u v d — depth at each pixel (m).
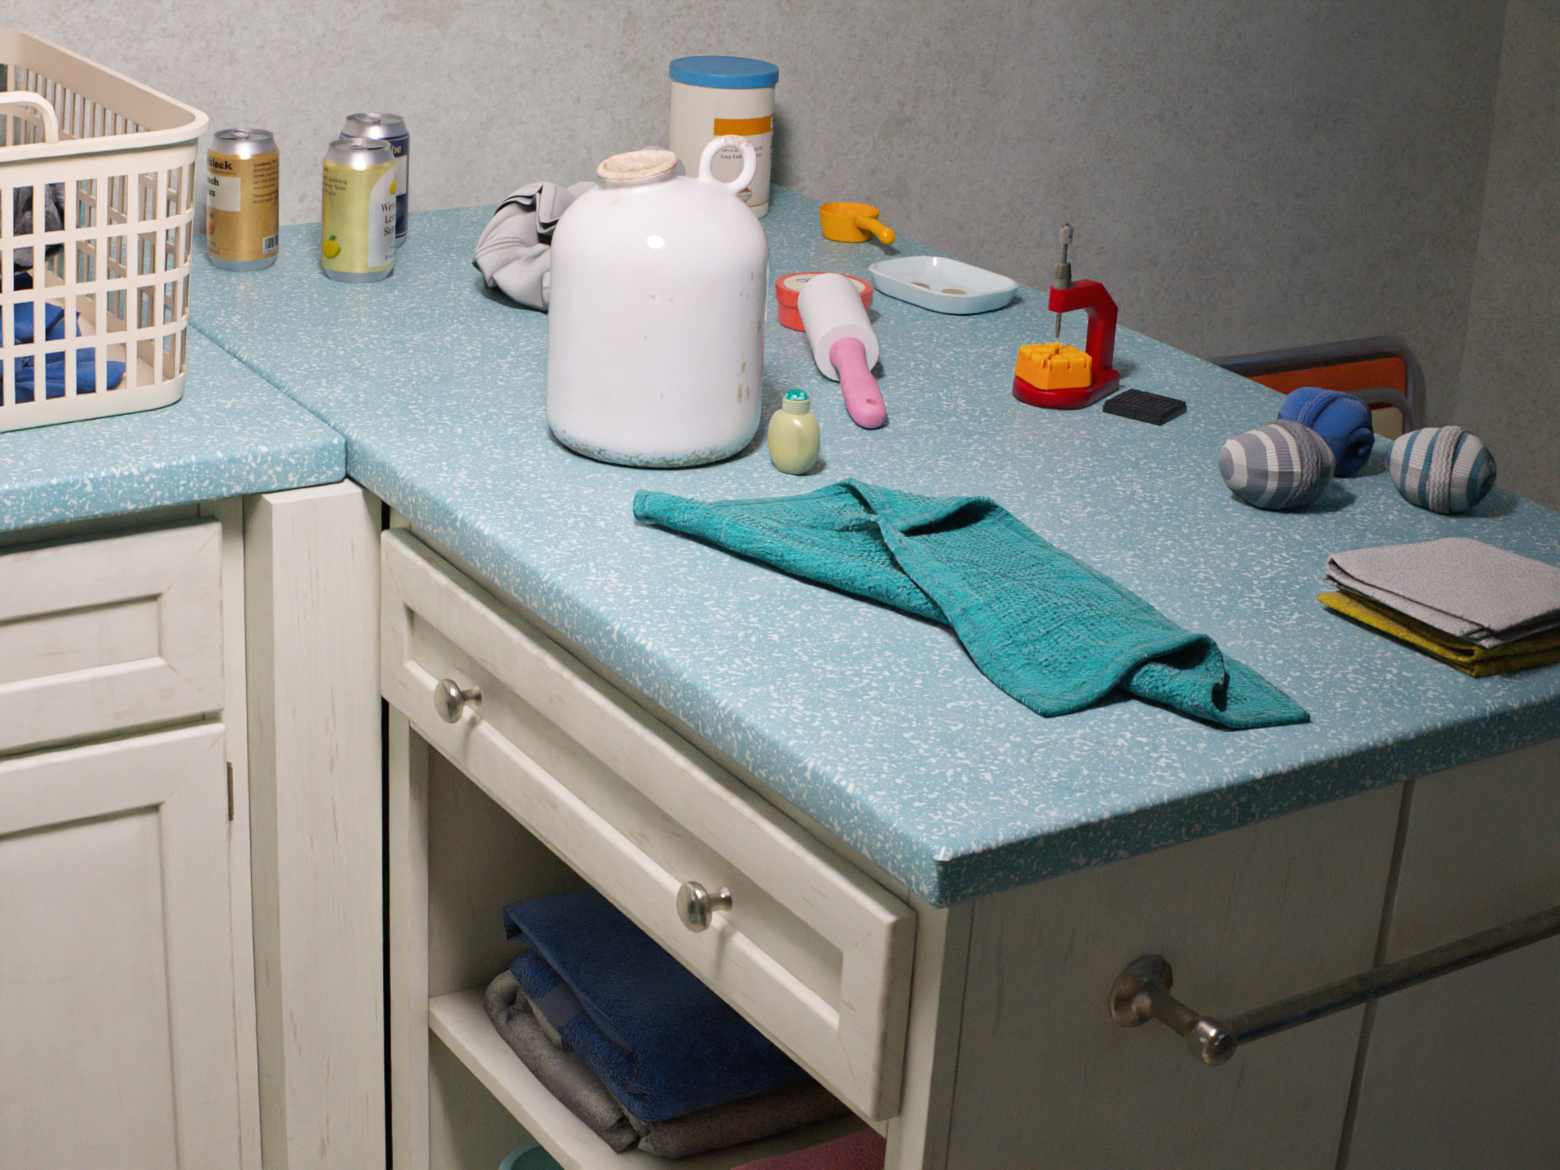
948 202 3.000
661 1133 1.920
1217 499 1.945
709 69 2.616
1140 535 1.863
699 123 2.613
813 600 1.714
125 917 2.031
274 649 1.981
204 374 2.093
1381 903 1.645
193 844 2.040
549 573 1.737
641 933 2.037
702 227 1.879
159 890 2.045
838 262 2.523
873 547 1.766
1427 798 1.634
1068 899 1.486
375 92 2.576
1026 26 2.974
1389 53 3.295
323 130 2.560
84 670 1.946
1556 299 3.398
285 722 2.008
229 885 2.072
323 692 2.017
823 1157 1.839
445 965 2.142
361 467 1.965
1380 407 3.464
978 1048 1.489
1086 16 3.015
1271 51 3.185
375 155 2.328
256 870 2.093
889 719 1.547
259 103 2.513
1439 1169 1.790
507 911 2.064
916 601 1.681
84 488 1.869
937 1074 1.478
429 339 2.213
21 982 1.999
